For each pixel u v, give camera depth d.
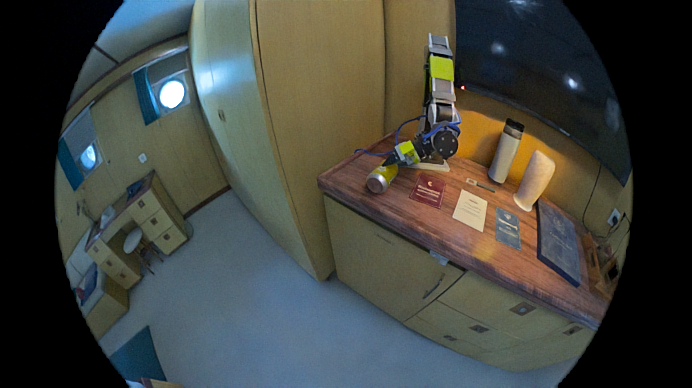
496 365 0.379
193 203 1.657
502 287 0.268
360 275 0.774
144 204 0.845
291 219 0.669
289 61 0.375
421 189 0.513
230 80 0.451
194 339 0.639
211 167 1.725
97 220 0.495
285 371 0.621
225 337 0.730
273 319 0.896
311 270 0.976
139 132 0.849
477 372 0.444
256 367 0.610
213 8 0.291
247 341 0.744
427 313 0.559
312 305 0.991
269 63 0.339
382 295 0.741
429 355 0.651
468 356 0.524
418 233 0.379
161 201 1.045
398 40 0.569
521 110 0.349
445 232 0.384
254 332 0.804
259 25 0.260
